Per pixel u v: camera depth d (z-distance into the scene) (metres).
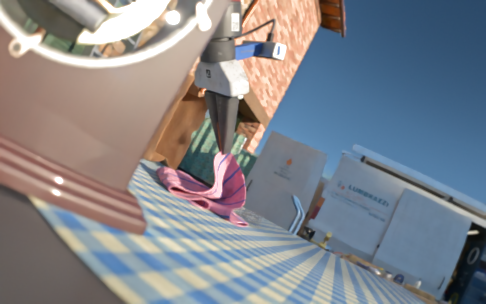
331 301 0.224
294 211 3.683
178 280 0.126
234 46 0.442
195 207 0.400
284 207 3.738
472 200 3.009
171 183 0.420
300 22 6.288
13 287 0.056
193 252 0.184
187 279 0.133
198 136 5.024
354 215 3.388
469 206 3.175
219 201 0.504
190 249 0.187
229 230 0.355
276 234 0.630
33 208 0.108
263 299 0.156
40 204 0.114
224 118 0.471
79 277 0.083
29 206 0.107
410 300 0.494
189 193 0.450
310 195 3.674
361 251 3.210
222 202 0.501
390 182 3.397
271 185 3.870
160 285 0.111
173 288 0.114
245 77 0.433
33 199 0.114
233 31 0.412
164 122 0.788
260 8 4.688
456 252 2.745
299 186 3.746
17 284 0.059
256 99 5.976
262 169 3.965
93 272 0.092
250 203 3.893
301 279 0.265
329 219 3.457
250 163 6.112
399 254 2.970
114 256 0.113
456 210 3.008
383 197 3.360
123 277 0.100
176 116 0.967
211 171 4.796
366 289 0.395
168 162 0.939
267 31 5.213
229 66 0.430
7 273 0.060
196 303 0.111
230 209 0.432
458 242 2.778
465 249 4.108
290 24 5.896
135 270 0.112
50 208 0.118
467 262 3.099
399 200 3.286
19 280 0.061
